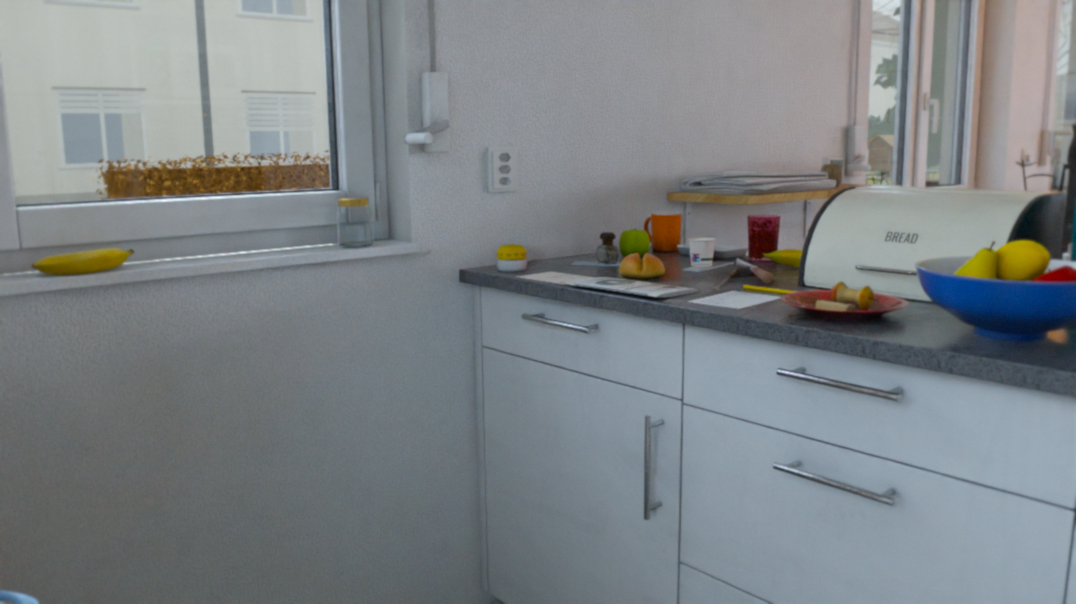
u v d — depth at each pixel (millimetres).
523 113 2058
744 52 2553
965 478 1191
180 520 1653
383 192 1948
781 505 1435
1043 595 1127
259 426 1733
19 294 1428
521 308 1898
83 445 1523
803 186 2412
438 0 1871
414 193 1895
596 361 1736
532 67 2057
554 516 1900
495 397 2012
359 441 1885
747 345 1449
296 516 1810
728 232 2610
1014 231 1415
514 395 1956
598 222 2260
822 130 2862
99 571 1566
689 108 2429
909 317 1377
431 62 1865
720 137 2531
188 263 1600
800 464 1393
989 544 1175
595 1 2157
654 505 1631
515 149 2045
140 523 1604
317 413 1812
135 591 1613
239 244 1752
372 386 1889
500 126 2020
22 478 1465
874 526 1308
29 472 1471
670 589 1656
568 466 1842
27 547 1483
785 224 2793
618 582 1767
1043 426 1104
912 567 1267
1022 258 1196
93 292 1503
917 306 1468
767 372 1425
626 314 1656
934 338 1227
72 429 1508
